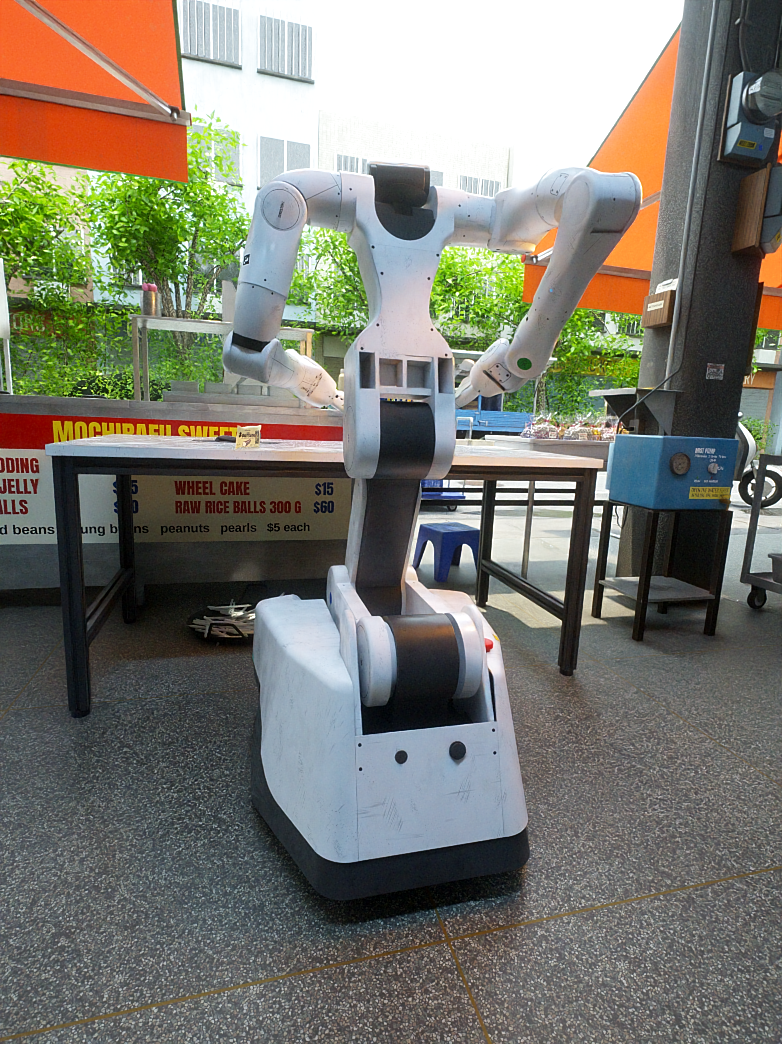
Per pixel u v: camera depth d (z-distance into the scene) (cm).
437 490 327.8
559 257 96.2
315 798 93.7
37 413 212.5
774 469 643.0
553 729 154.1
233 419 231.5
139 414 221.8
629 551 286.3
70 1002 78.1
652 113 333.1
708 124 237.0
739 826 119.0
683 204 250.3
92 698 160.1
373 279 107.2
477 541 301.5
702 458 214.7
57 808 115.7
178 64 281.5
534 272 444.8
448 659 96.0
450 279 1433.1
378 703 95.8
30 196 1152.9
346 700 93.2
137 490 226.7
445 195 108.3
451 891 99.3
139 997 79.2
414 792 93.7
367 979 83.1
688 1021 79.1
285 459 150.0
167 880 99.1
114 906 93.5
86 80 284.7
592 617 247.5
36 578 222.9
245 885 98.7
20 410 210.8
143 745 138.7
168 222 1243.0
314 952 86.9
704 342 248.4
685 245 242.8
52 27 250.8
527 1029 77.2
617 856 109.2
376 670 92.5
